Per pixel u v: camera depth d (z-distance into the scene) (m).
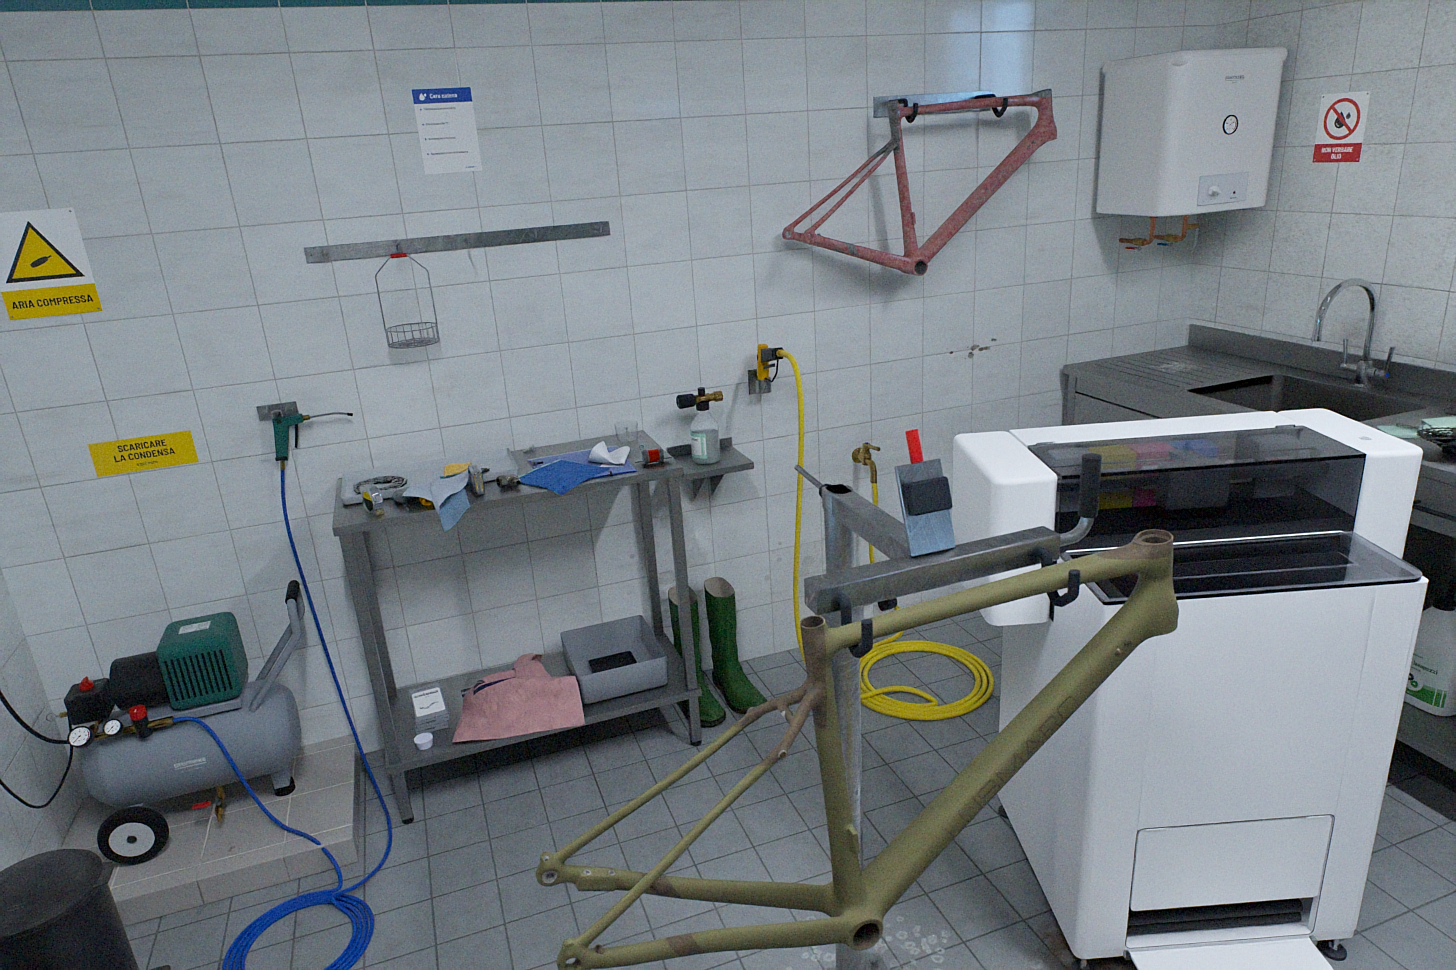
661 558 3.099
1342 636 1.735
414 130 2.474
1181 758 1.814
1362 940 2.049
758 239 2.886
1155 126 2.920
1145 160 2.981
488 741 2.618
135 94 2.247
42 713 2.533
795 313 3.002
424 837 2.559
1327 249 2.980
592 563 3.020
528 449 2.792
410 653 2.900
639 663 2.775
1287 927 1.995
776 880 2.326
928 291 3.143
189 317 2.425
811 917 2.208
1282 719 1.792
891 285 3.089
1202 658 1.740
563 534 2.956
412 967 2.144
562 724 2.672
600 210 2.698
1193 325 3.519
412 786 2.774
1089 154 3.198
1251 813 1.864
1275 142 3.086
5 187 2.215
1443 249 2.654
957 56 2.930
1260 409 3.117
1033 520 1.884
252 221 2.409
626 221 2.733
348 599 2.785
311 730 2.866
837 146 2.884
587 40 2.552
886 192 2.985
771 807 2.584
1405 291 2.773
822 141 2.863
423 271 2.585
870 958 2.065
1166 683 1.755
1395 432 2.429
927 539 1.281
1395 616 1.725
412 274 2.577
